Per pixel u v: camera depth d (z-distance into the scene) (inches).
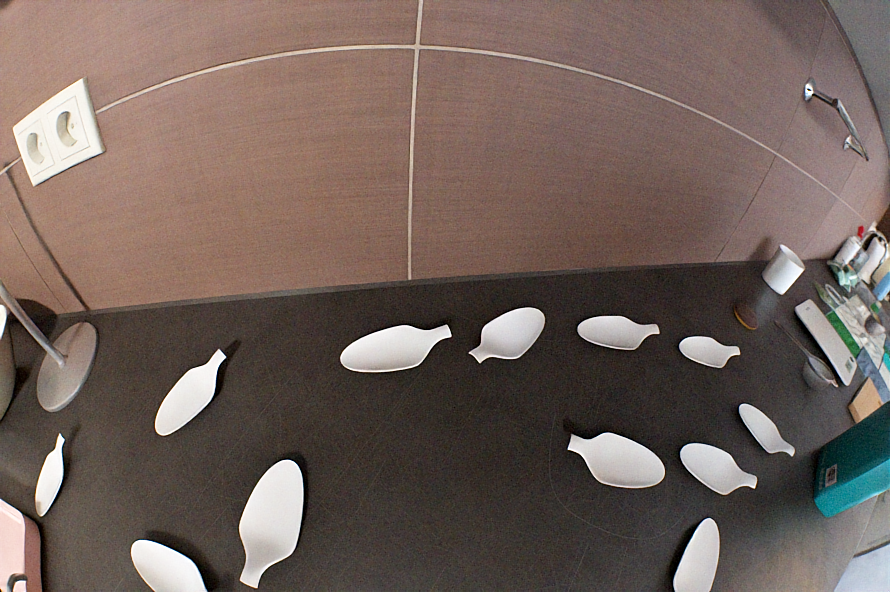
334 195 11.14
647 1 7.20
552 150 11.68
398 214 12.46
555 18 7.78
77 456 5.69
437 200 12.39
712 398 12.07
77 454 5.74
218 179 9.18
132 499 5.88
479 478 9.38
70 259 8.12
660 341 14.37
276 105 8.12
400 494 8.72
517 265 16.09
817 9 5.20
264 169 9.57
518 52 8.61
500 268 15.99
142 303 11.68
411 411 10.83
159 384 9.37
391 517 8.15
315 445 9.39
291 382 10.87
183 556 5.18
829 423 10.53
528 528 8.26
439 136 10.44
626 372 12.89
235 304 12.99
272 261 12.49
